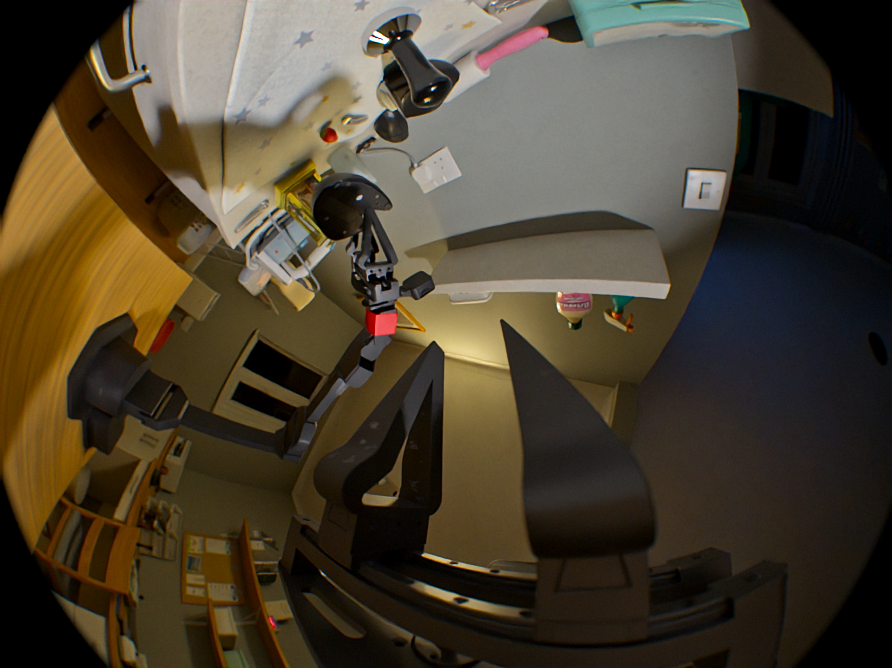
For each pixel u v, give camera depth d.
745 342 0.604
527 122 0.262
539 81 0.181
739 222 0.797
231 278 1.289
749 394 0.499
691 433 0.665
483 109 0.267
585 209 0.368
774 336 0.445
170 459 0.665
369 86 0.134
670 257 0.326
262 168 0.141
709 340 0.788
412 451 0.083
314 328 2.071
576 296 0.484
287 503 1.684
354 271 0.317
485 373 1.625
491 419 1.392
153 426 0.124
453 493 1.209
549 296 0.685
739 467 0.397
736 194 0.672
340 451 0.058
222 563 0.529
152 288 0.146
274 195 0.236
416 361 0.088
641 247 0.303
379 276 0.245
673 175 0.194
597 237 0.380
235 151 0.081
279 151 0.140
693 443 0.635
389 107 0.182
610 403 0.977
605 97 0.156
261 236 0.317
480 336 1.249
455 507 1.145
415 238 0.728
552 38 0.102
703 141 0.108
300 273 0.444
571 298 0.497
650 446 0.778
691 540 0.390
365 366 0.336
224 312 1.290
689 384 0.783
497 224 0.529
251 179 0.140
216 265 1.147
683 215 0.237
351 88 0.119
